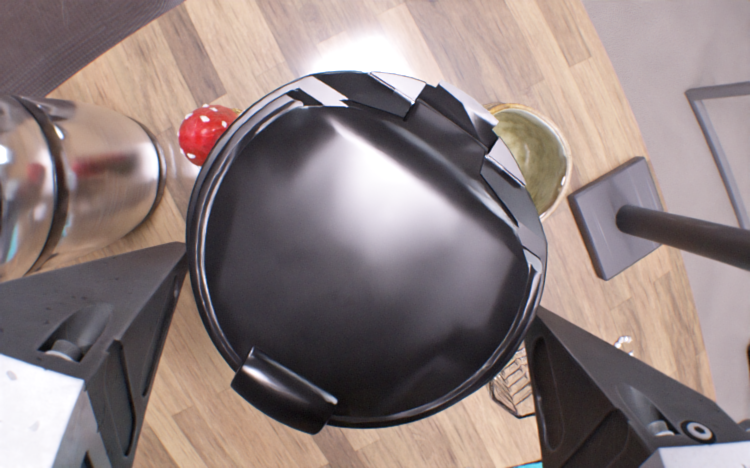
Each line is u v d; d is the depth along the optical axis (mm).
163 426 319
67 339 73
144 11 436
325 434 329
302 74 295
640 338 338
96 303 82
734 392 1218
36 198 142
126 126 241
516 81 305
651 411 90
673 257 332
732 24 1061
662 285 334
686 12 1047
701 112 1060
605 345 116
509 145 300
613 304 332
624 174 307
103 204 204
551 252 323
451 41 299
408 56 298
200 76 290
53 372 58
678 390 98
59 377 58
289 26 290
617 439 85
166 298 104
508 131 295
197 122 203
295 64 294
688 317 340
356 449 332
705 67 1071
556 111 310
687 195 1113
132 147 236
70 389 57
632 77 1061
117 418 78
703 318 1167
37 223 146
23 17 374
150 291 93
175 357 313
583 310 331
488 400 334
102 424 68
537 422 115
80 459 58
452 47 299
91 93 284
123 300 86
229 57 290
